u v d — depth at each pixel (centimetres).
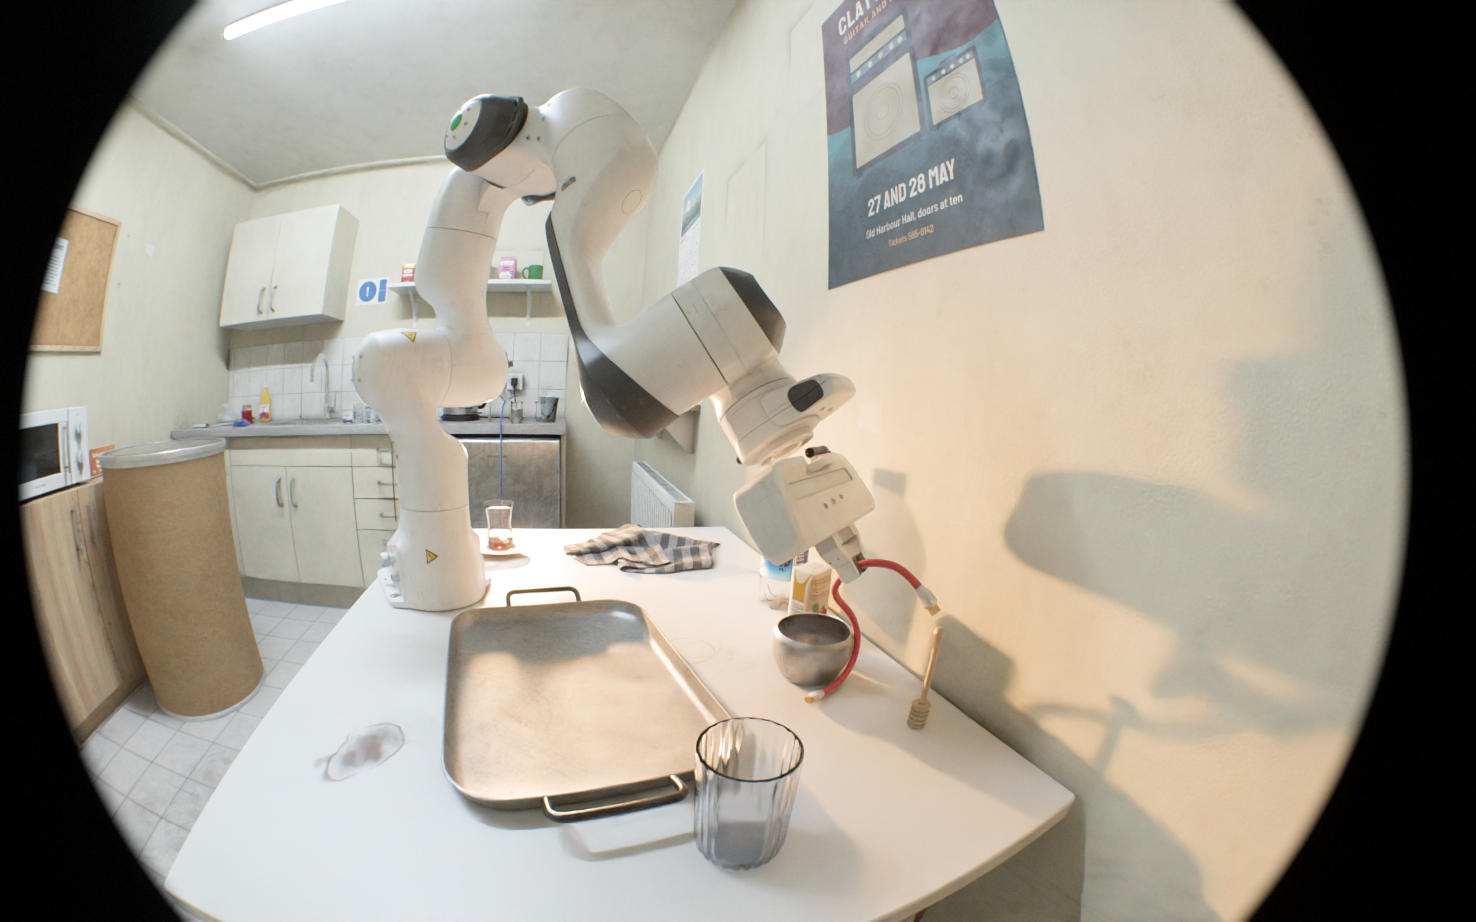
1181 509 23.3
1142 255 24.6
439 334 58.1
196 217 119.1
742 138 109.0
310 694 33.9
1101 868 21.6
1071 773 28.8
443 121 172.9
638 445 256.6
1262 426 16.4
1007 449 41.4
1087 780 26.9
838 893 22.4
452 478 60.7
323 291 177.6
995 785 30.7
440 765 30.9
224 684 89.3
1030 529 38.4
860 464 66.6
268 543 163.2
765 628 64.5
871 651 57.7
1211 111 13.7
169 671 70.6
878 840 27.0
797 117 79.4
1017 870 30.5
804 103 76.1
